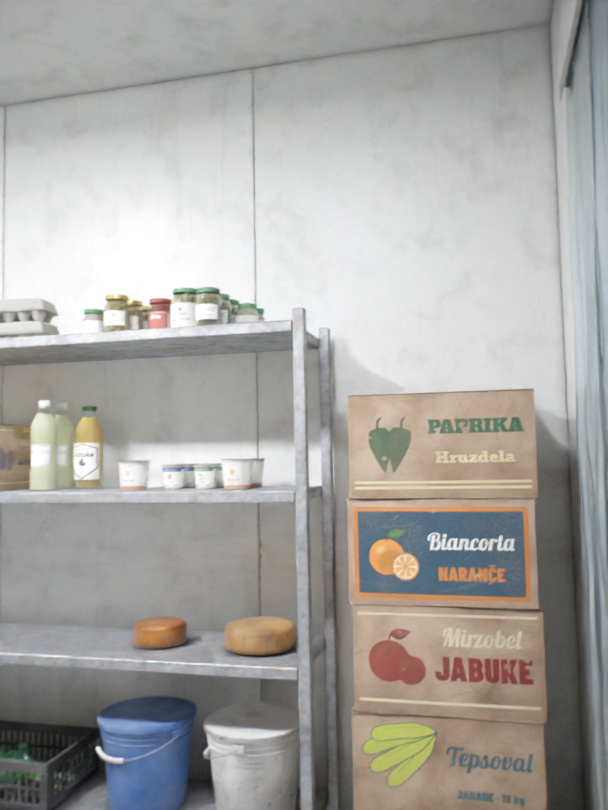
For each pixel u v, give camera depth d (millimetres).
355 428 1846
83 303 2449
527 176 2128
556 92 2048
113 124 2467
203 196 2370
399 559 1800
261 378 2282
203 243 2359
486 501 1759
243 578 2253
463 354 2138
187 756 2056
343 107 2276
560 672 2018
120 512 2366
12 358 2291
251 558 2251
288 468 2242
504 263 2127
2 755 2124
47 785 1996
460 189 2172
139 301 2174
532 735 1699
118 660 1939
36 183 2524
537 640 1716
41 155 2526
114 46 2222
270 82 2340
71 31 2140
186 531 2308
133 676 2318
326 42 2221
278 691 2203
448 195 2179
